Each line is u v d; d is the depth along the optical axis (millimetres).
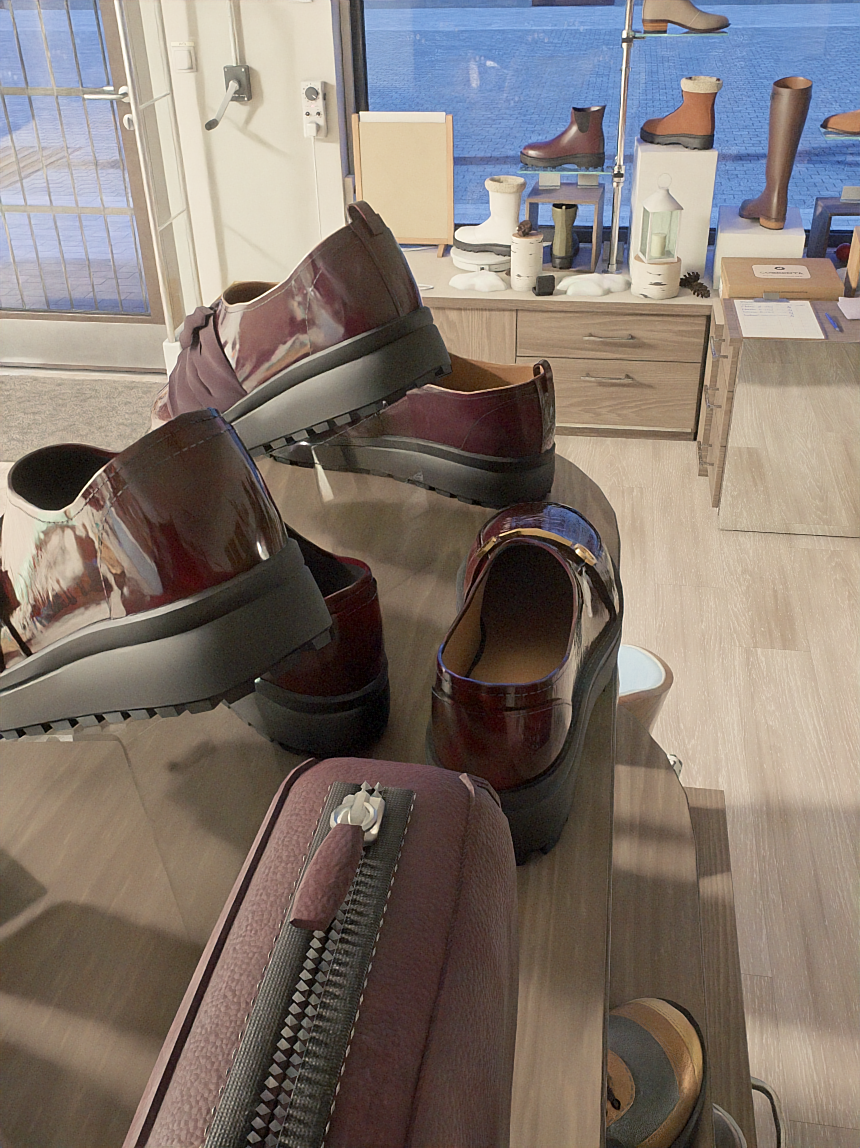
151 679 400
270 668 384
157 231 3724
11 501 429
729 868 1340
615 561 725
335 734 559
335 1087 206
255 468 394
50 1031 442
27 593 438
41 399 4261
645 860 931
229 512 377
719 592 3060
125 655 404
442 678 472
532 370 780
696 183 3552
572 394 3750
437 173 3883
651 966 843
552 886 497
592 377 3664
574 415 3790
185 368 684
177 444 373
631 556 3228
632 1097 692
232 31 3702
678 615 2972
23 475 458
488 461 766
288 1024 215
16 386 4384
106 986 459
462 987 236
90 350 4453
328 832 257
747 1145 1055
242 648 380
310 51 3723
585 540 625
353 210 588
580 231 4067
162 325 4344
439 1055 221
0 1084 423
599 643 590
